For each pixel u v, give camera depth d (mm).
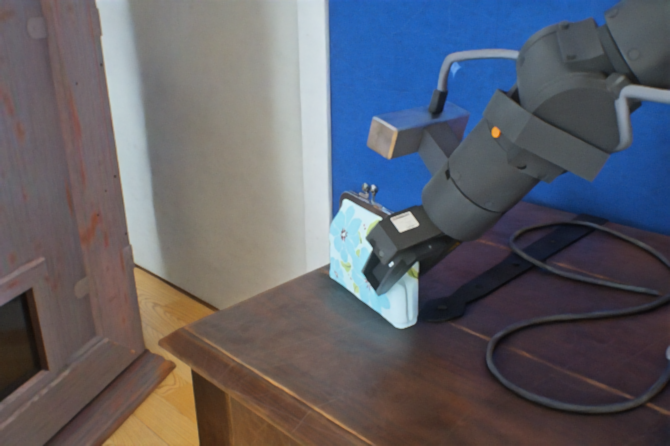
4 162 920
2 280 932
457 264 661
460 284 618
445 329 538
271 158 1290
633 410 434
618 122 357
